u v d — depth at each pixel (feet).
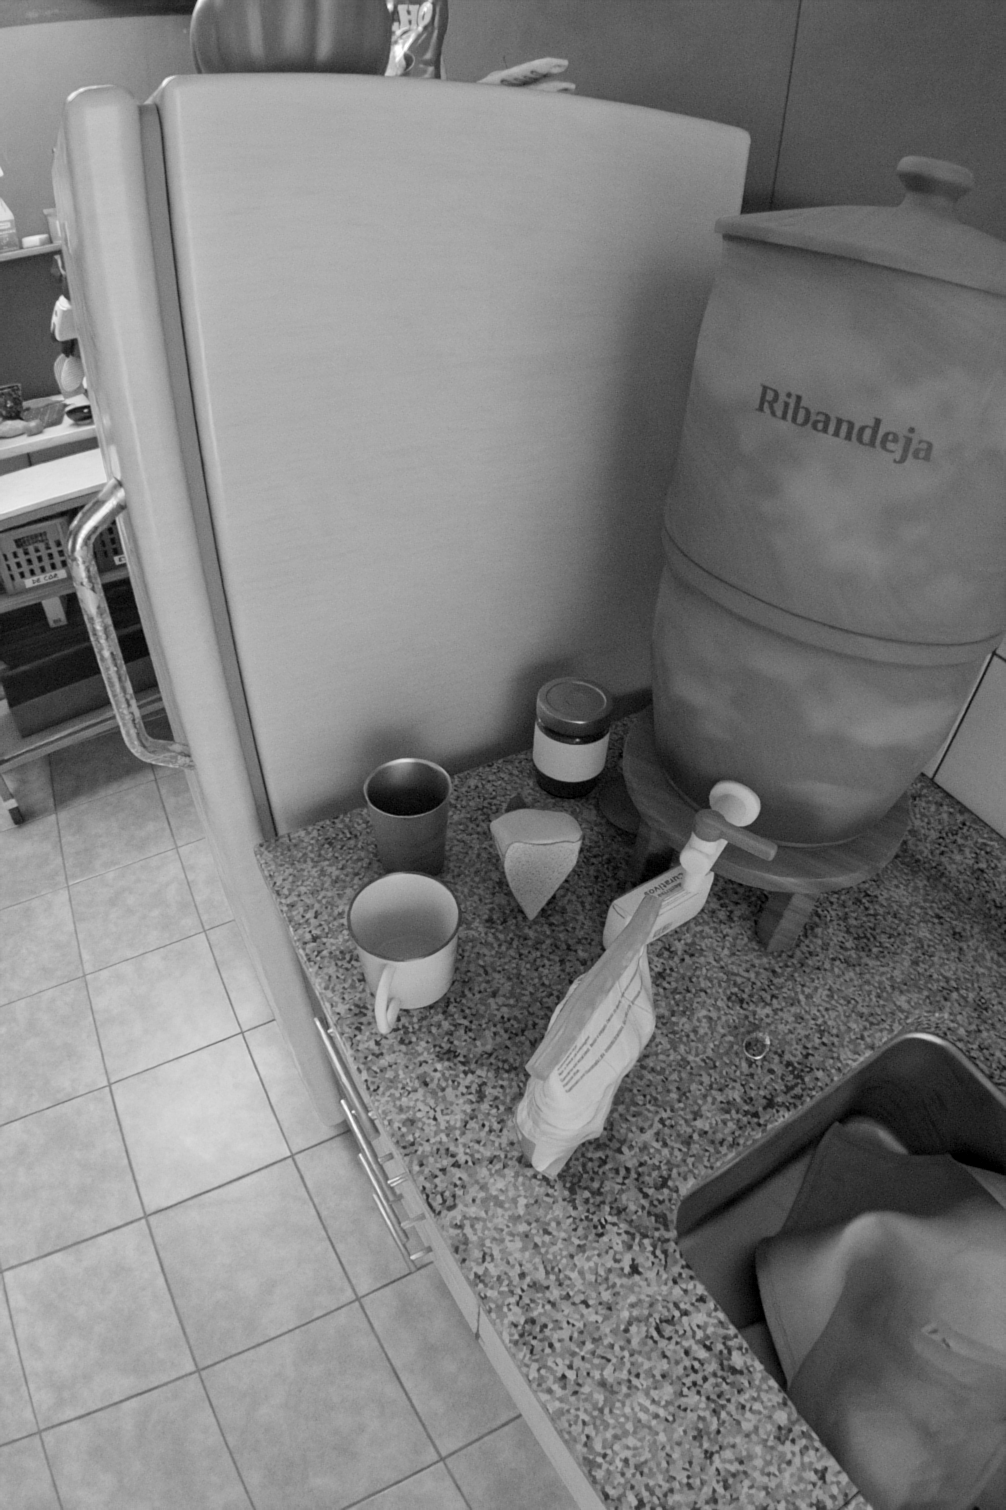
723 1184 1.854
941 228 1.010
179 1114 4.408
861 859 1.841
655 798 1.972
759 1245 1.919
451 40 2.963
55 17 4.611
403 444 1.939
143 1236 3.805
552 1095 1.394
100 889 5.702
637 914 1.565
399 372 1.801
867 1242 1.840
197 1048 4.772
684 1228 1.972
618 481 2.391
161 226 1.327
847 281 1.012
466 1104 1.745
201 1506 2.777
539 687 2.806
